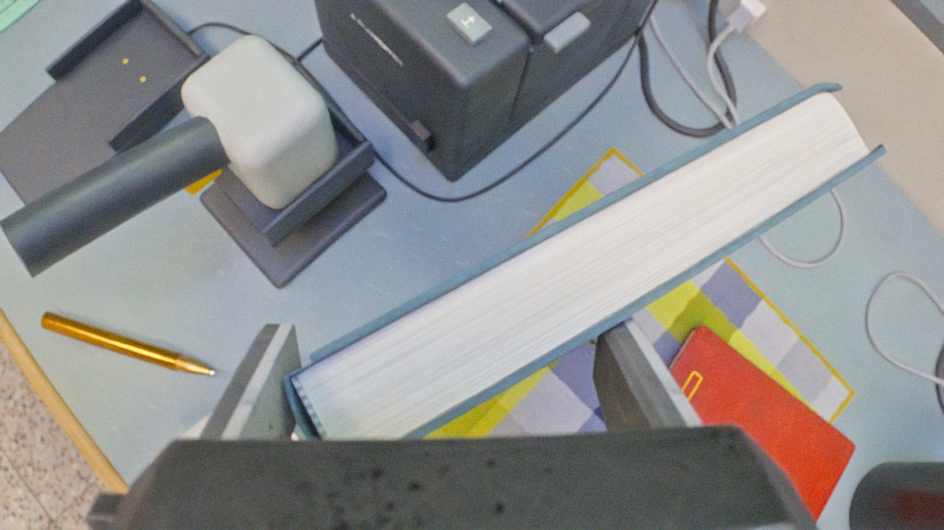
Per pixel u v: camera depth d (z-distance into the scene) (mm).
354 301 407
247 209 348
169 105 412
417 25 312
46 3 440
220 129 282
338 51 421
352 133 343
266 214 348
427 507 80
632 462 88
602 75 471
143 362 382
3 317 377
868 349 438
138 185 257
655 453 90
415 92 359
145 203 264
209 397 381
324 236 404
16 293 382
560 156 449
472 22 310
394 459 88
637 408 124
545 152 449
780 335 431
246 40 294
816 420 405
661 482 85
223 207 401
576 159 450
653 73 477
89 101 406
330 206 409
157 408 376
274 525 76
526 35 318
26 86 420
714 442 92
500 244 428
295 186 329
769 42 486
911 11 368
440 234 425
